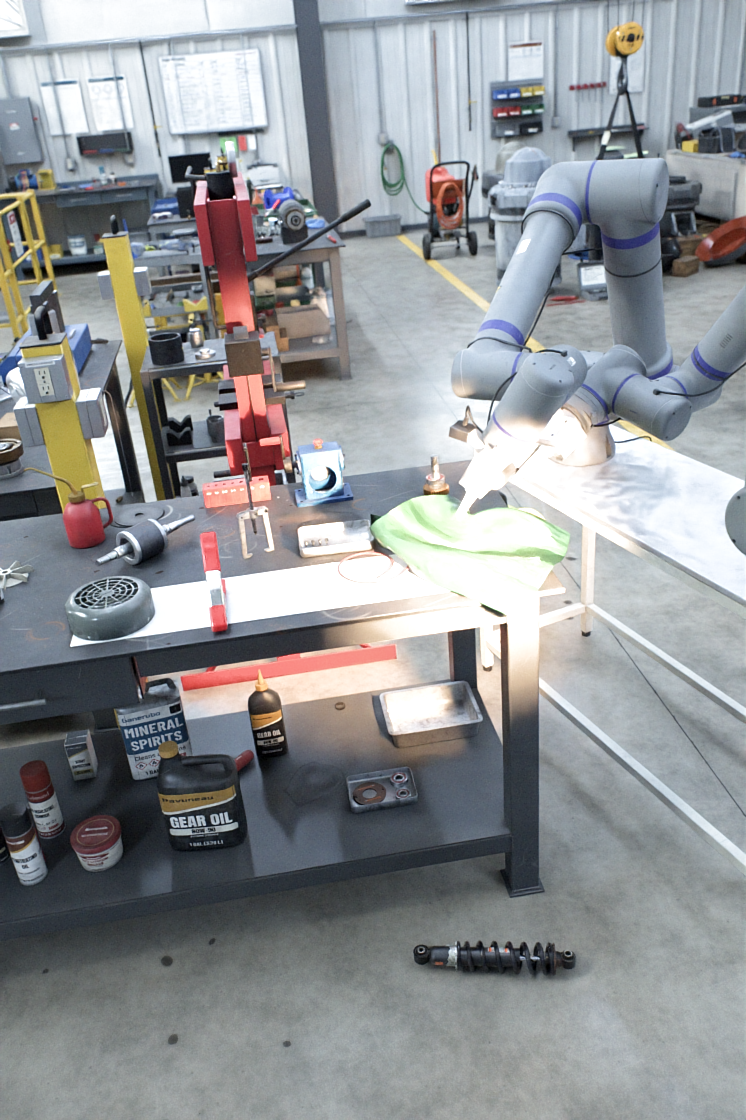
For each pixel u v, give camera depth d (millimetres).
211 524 2313
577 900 2297
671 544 2180
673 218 9174
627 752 2764
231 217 2573
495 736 2564
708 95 11874
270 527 2270
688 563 2094
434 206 9954
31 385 2309
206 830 2234
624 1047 1951
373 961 2187
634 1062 1921
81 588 1933
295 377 6529
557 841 2474
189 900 2177
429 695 2698
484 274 9167
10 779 2570
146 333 4249
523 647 1996
